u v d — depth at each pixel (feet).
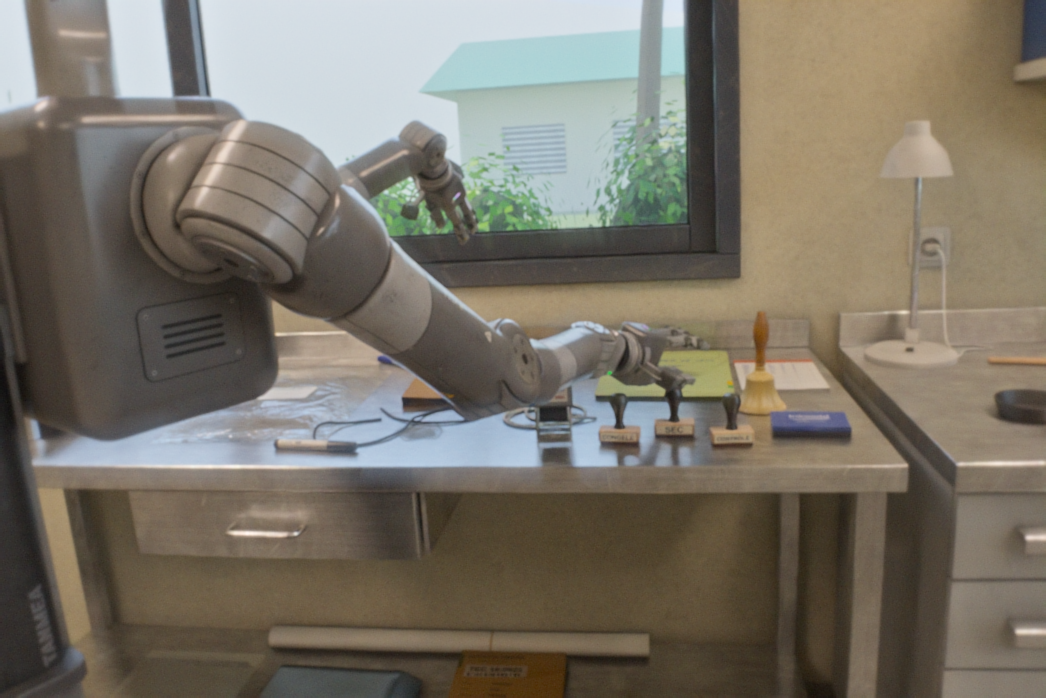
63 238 1.948
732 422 3.837
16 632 2.139
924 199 5.412
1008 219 5.362
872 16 5.211
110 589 7.034
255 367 2.381
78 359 2.012
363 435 4.312
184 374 2.200
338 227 2.022
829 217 5.525
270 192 1.895
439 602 6.595
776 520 6.047
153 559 6.899
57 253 1.956
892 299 5.583
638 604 6.352
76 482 4.102
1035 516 3.524
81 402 2.037
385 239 2.179
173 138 2.111
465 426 4.367
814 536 6.033
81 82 2.262
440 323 2.424
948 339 5.514
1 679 2.115
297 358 6.216
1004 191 5.328
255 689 5.970
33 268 2.027
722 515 6.097
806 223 5.555
